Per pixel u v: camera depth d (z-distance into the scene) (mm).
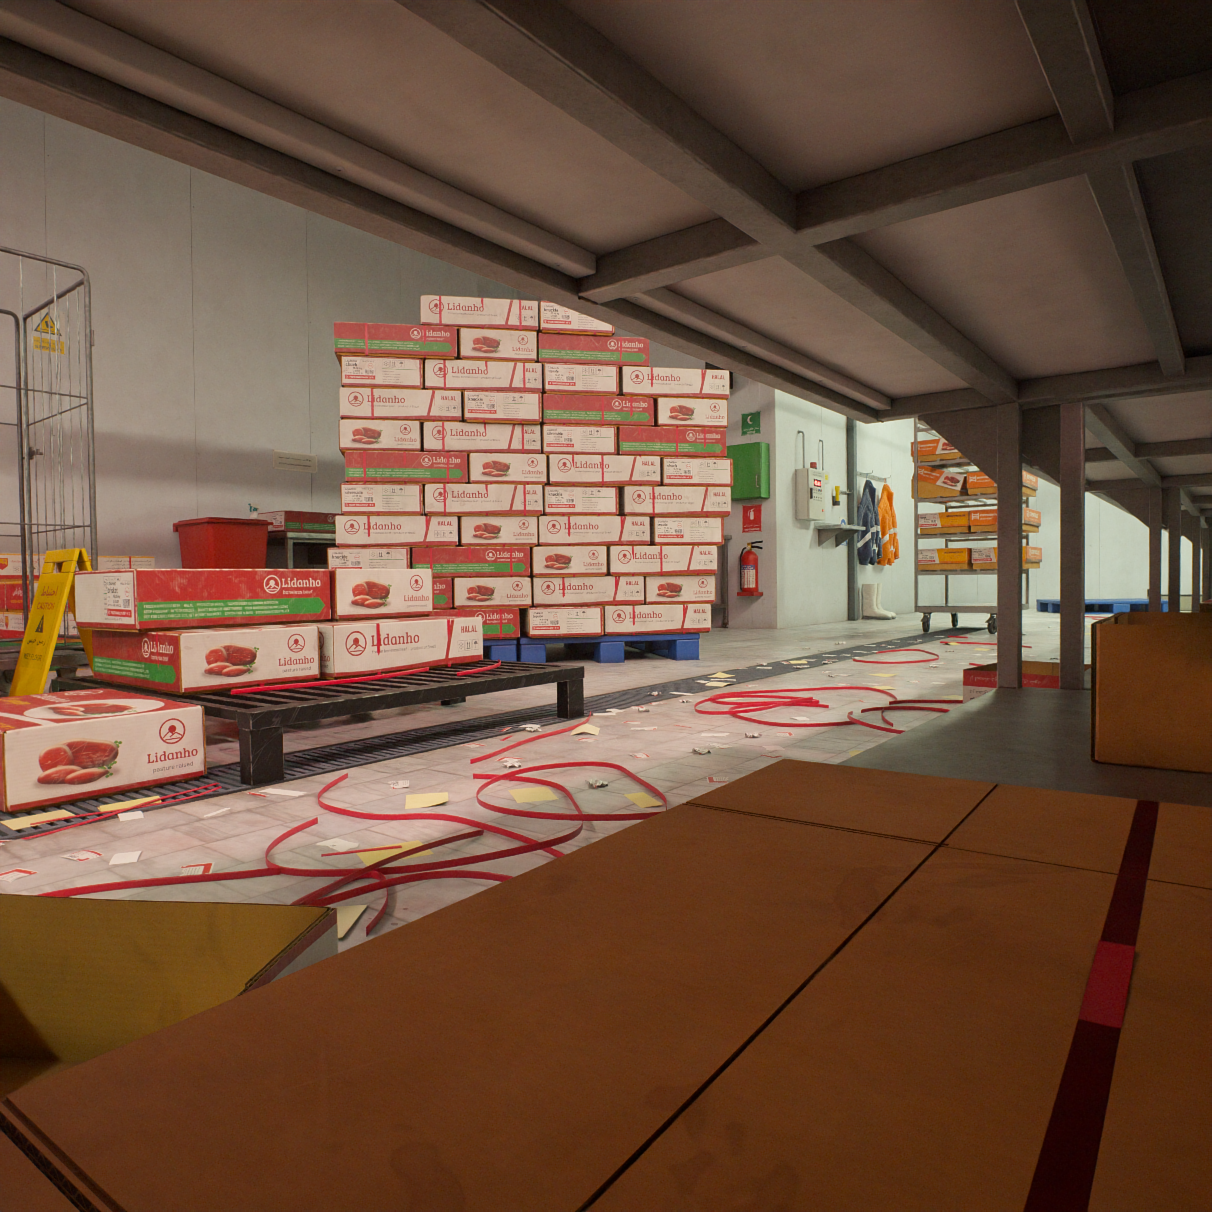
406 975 299
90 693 2147
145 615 2192
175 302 6205
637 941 325
